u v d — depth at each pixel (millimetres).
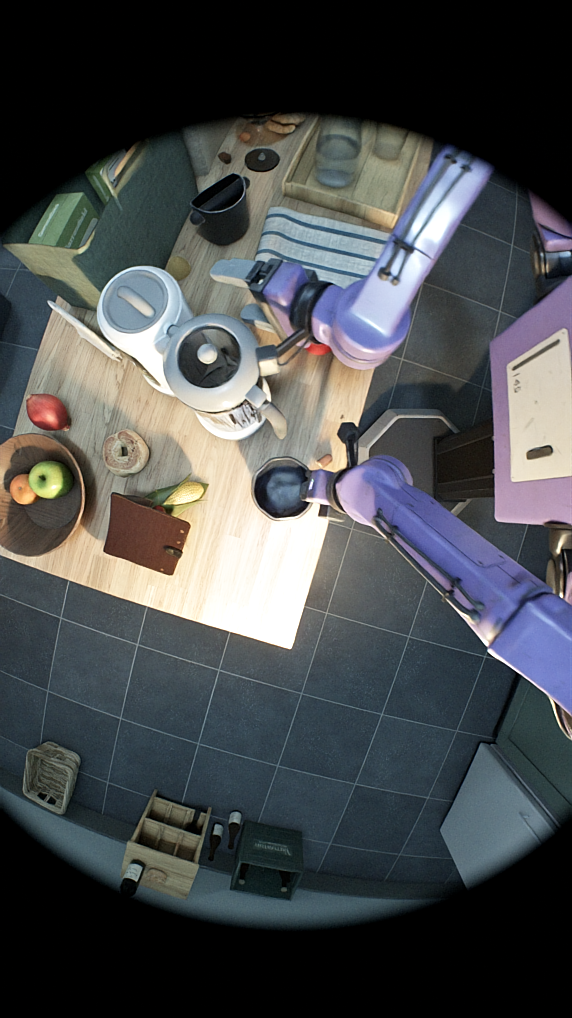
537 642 256
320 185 672
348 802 1643
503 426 583
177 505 651
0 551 706
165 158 510
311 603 1601
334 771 1635
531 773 1246
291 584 711
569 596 419
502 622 276
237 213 605
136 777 1634
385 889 1605
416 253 305
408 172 640
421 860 1661
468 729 1629
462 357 1560
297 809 1643
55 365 692
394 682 1618
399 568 1597
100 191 584
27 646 1606
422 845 1657
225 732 1625
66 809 1577
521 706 1454
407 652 1612
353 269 681
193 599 711
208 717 1621
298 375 695
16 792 1526
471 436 1051
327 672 1614
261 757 1630
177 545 651
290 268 371
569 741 1141
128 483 702
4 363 1552
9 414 1562
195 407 480
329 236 677
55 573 709
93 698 1617
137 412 696
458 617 1607
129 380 694
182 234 682
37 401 623
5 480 663
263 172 676
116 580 710
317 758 1632
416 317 1552
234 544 707
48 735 1625
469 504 1586
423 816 1648
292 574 710
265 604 712
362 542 1591
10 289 1536
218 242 668
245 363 462
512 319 1553
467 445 1077
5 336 1546
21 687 1615
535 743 1300
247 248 684
